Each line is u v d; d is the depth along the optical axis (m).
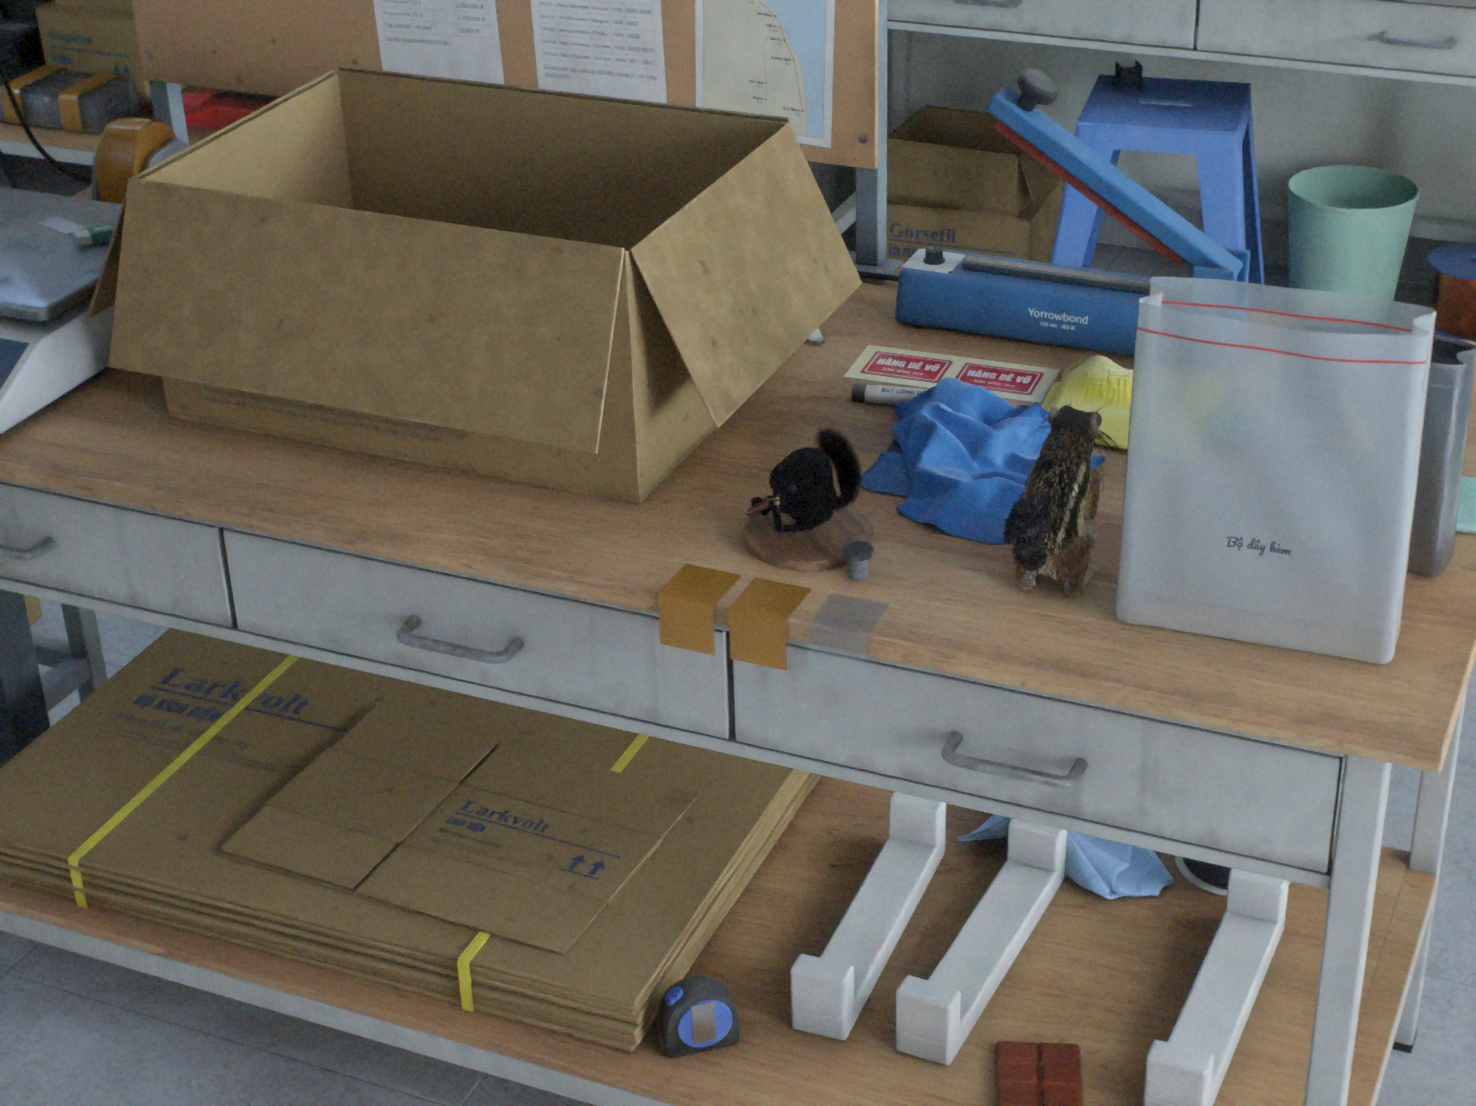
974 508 1.891
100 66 4.811
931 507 1.891
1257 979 2.194
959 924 2.319
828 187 4.636
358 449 2.024
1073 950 2.279
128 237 1.988
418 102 2.225
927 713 1.799
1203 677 1.670
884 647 1.734
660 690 1.899
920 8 3.803
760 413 2.072
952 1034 2.123
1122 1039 2.164
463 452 1.977
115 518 2.067
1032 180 4.203
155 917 2.354
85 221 2.272
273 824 2.384
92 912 2.374
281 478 1.986
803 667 1.828
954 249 4.299
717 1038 2.156
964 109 4.394
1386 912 2.317
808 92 2.286
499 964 2.189
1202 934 2.295
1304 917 2.314
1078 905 2.340
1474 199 4.196
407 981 2.248
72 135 4.653
